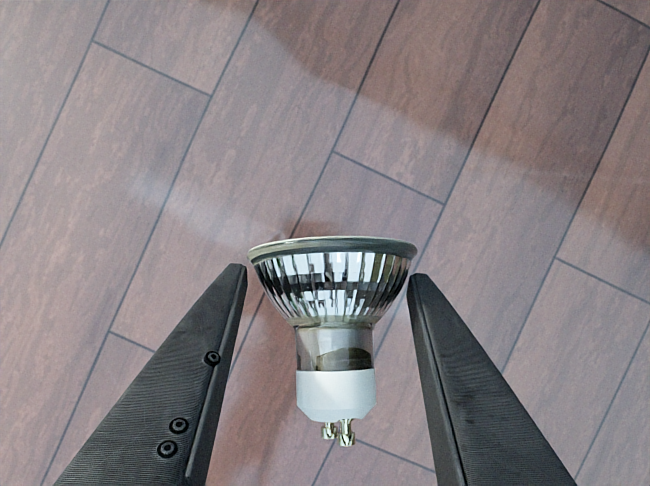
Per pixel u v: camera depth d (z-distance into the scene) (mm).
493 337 282
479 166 276
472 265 279
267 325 275
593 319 284
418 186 275
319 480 281
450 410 102
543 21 274
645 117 280
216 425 108
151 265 270
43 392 270
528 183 278
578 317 284
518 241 280
